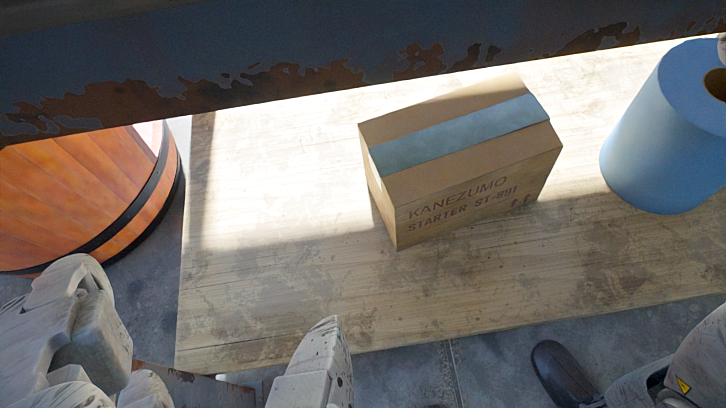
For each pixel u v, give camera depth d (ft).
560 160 2.318
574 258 2.063
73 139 2.099
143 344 2.748
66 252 2.583
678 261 2.018
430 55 0.243
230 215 2.311
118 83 0.229
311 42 0.223
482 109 1.898
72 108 0.239
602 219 2.144
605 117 2.425
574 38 0.246
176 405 1.625
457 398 2.483
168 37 0.208
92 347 0.333
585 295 1.979
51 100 0.232
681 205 2.035
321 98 2.641
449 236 2.163
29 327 0.336
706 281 1.966
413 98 2.588
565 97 2.510
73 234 2.488
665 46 2.636
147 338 2.764
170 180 3.119
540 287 2.012
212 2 0.195
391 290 2.058
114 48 0.209
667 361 1.442
